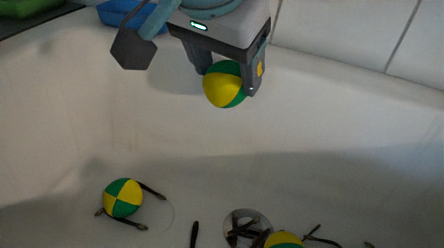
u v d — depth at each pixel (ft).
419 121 1.157
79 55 1.272
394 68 1.358
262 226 1.479
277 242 1.211
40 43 1.053
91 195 1.455
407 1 1.152
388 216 1.532
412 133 1.199
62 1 1.413
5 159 0.980
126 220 1.365
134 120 1.530
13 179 1.039
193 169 1.641
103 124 1.569
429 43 1.235
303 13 1.306
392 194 1.434
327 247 1.427
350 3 1.225
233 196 1.604
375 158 1.325
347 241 1.472
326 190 1.520
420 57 1.288
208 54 1.084
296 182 1.534
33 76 1.045
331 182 1.478
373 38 1.296
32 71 1.034
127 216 1.395
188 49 0.976
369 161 1.343
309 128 1.310
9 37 1.064
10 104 0.957
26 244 1.028
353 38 1.321
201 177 1.651
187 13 0.685
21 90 0.998
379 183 1.410
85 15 1.361
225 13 0.674
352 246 1.448
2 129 0.941
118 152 1.689
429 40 1.227
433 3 1.122
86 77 1.356
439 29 1.182
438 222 1.350
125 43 0.592
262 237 1.311
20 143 1.048
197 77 1.282
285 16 1.335
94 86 1.409
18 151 1.044
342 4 1.237
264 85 1.231
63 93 1.259
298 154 1.416
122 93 1.437
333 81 1.168
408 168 1.314
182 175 1.651
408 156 1.274
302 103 1.241
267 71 1.194
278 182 1.565
